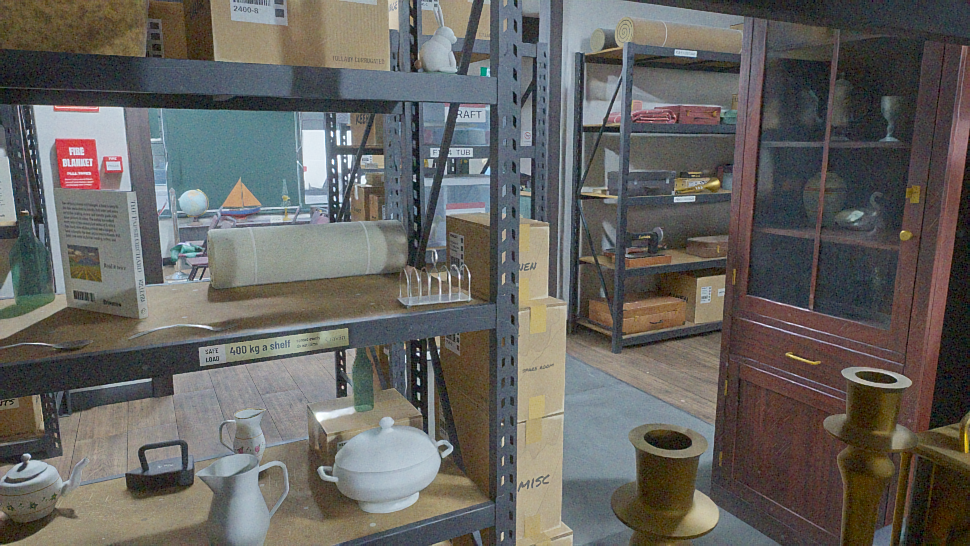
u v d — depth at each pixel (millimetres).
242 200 8023
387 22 1325
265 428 3417
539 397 1700
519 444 1704
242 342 1245
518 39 1412
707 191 5092
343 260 1733
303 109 1779
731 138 5690
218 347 1225
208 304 1490
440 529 1529
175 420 3511
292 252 1667
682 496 310
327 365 4387
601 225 5178
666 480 308
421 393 2121
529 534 1768
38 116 3352
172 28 1426
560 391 1733
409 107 1902
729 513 2643
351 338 1347
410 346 2032
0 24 1047
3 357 1119
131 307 1369
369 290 1636
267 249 1640
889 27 475
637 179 4560
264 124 8259
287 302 1511
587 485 2857
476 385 1794
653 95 5207
